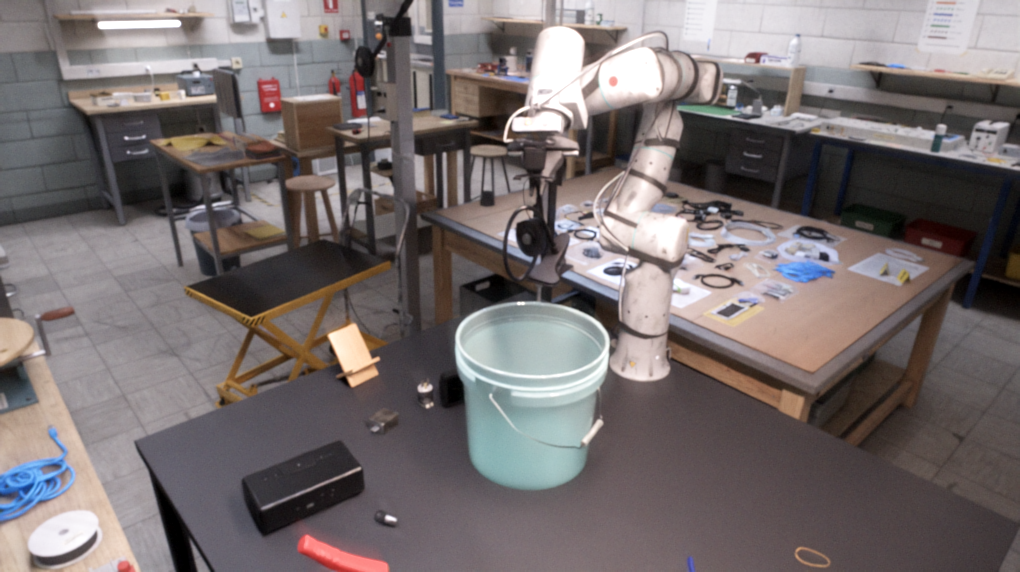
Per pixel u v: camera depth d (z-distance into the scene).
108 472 2.566
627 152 6.510
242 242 3.861
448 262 3.314
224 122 5.923
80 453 1.313
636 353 1.685
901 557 1.180
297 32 5.984
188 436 1.451
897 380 3.010
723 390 1.664
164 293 4.035
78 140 5.217
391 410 1.557
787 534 1.226
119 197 5.034
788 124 4.743
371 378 1.680
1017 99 4.141
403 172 3.103
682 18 5.748
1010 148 3.934
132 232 4.986
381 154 7.401
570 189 3.642
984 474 2.663
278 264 2.877
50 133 5.078
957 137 4.120
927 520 1.264
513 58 7.158
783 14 5.091
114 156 4.923
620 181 1.527
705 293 2.435
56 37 4.882
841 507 1.293
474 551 1.174
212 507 1.257
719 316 2.250
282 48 6.057
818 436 1.499
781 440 1.483
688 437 1.487
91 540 1.092
